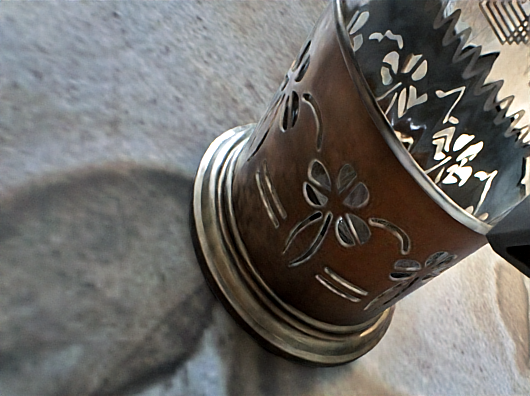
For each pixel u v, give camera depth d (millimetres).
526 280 246
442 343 173
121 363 94
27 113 99
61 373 86
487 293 211
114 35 121
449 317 183
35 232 92
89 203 101
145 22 130
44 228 93
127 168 110
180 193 118
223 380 108
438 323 176
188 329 106
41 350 85
